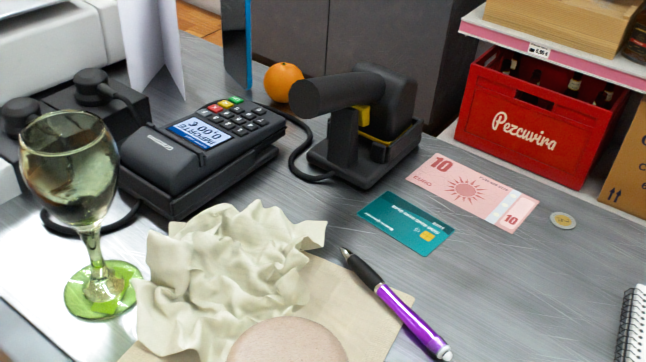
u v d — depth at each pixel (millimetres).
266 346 379
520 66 1945
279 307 501
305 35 2190
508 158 1797
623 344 492
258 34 2335
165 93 766
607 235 598
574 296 533
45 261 533
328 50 2158
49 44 712
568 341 495
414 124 666
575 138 1640
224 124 635
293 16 2181
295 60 2282
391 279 538
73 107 661
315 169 658
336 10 2050
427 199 628
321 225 566
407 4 1871
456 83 2101
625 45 1561
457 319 506
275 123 658
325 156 647
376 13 1957
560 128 1652
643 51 1456
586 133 1614
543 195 643
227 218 554
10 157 586
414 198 628
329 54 2165
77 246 550
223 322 474
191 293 494
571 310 521
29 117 599
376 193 631
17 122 599
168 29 745
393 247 570
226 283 497
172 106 743
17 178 593
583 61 1502
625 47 1501
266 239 558
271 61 2450
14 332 461
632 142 1544
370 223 594
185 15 2841
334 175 651
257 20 2301
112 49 785
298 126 722
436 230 590
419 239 579
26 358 444
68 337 473
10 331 461
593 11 1459
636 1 1506
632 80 1453
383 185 642
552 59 1546
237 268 522
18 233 559
